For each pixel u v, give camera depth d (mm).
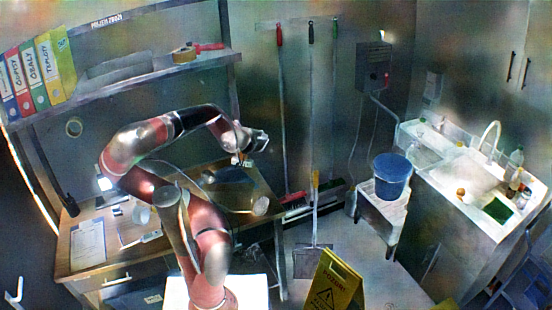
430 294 1818
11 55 794
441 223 1583
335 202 2656
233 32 1561
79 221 1423
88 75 1237
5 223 999
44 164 1341
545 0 848
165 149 1676
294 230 2555
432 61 2014
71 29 1104
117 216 1462
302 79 1897
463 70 1777
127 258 1240
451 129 2030
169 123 891
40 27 1054
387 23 1926
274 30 1651
